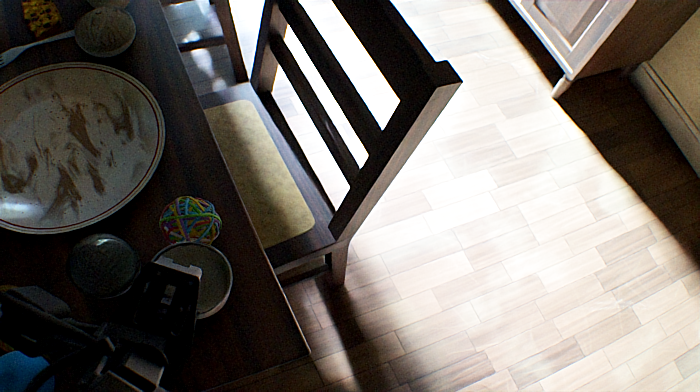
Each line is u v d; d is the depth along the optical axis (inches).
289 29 68.63
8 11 29.16
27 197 24.36
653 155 67.80
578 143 66.83
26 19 28.29
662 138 69.29
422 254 57.92
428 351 53.57
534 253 59.59
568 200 63.07
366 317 54.31
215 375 22.44
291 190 39.63
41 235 23.94
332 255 41.79
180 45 55.34
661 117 69.99
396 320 54.55
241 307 23.85
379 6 24.45
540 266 59.01
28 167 25.01
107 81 27.20
